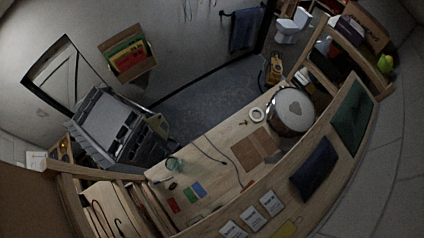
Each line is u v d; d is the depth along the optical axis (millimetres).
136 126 860
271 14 1724
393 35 442
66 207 236
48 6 373
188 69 1900
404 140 179
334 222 261
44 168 221
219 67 2280
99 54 970
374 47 514
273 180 392
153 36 1198
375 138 367
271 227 332
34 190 162
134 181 794
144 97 1793
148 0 879
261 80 2248
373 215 149
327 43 870
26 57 445
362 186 271
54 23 496
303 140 439
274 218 343
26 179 151
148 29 1106
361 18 493
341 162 396
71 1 486
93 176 430
